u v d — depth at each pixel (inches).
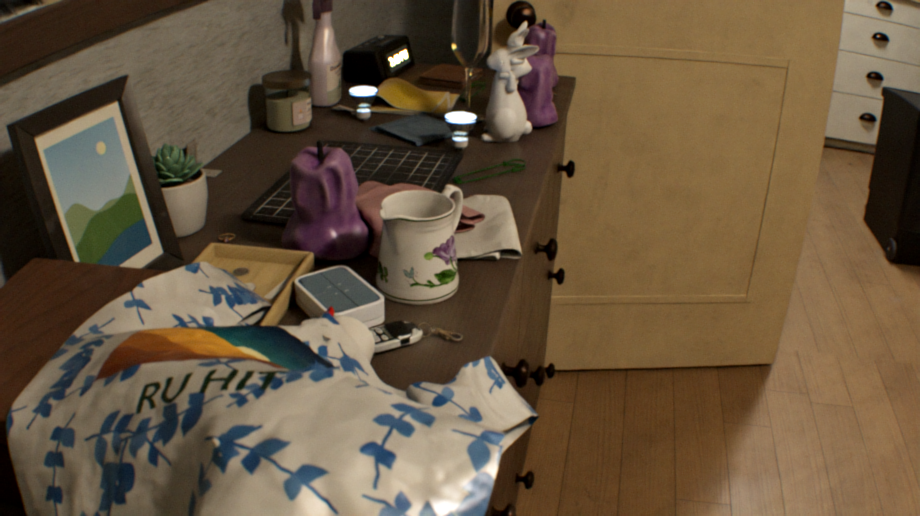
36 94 29.58
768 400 80.08
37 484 17.92
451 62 79.72
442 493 14.99
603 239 77.00
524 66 46.80
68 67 31.42
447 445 15.72
